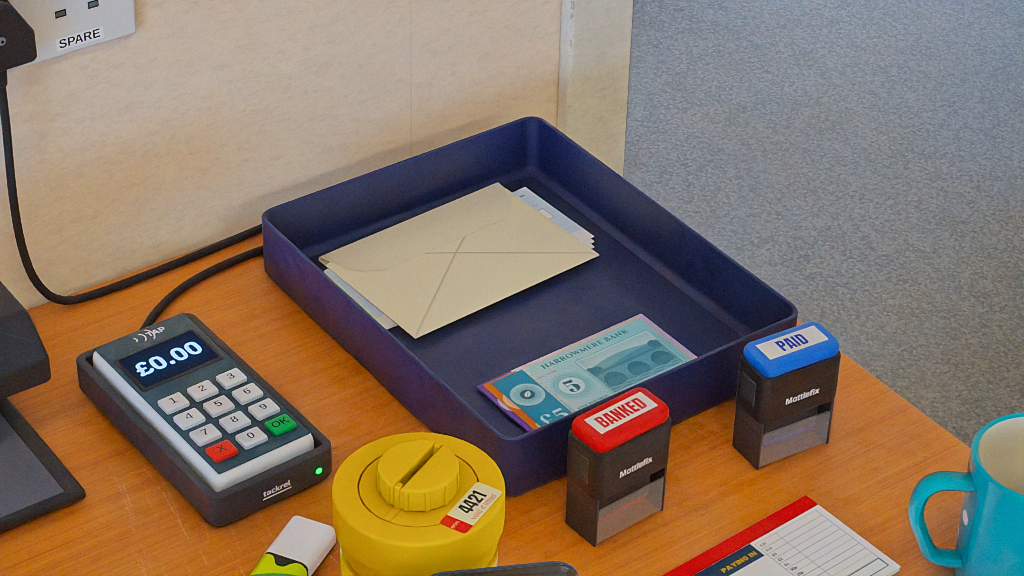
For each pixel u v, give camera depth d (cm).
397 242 158.8
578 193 164.4
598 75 176.2
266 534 135.4
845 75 335.4
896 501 139.1
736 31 345.5
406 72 166.1
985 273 294.5
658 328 152.1
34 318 152.5
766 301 149.3
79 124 150.9
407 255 157.4
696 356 149.7
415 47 165.4
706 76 334.3
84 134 151.5
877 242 299.8
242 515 135.5
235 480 134.8
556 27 173.1
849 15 350.4
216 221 162.3
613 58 176.2
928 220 304.3
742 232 301.0
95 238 156.5
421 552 112.9
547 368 148.1
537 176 167.5
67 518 136.2
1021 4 354.5
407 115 168.4
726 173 312.8
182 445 136.7
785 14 350.3
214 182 160.4
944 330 284.1
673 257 156.8
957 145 320.0
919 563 134.6
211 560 133.5
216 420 138.1
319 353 150.0
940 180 312.5
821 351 138.2
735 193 308.7
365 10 160.8
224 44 154.8
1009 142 321.0
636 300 155.2
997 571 128.8
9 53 141.1
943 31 346.9
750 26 346.9
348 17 160.2
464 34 167.7
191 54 153.5
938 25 348.4
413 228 160.3
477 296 153.8
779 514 137.1
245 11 154.5
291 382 147.4
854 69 336.9
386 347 144.4
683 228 154.6
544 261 157.4
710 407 145.7
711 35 344.4
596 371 148.0
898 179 312.4
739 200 307.3
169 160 157.0
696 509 138.1
